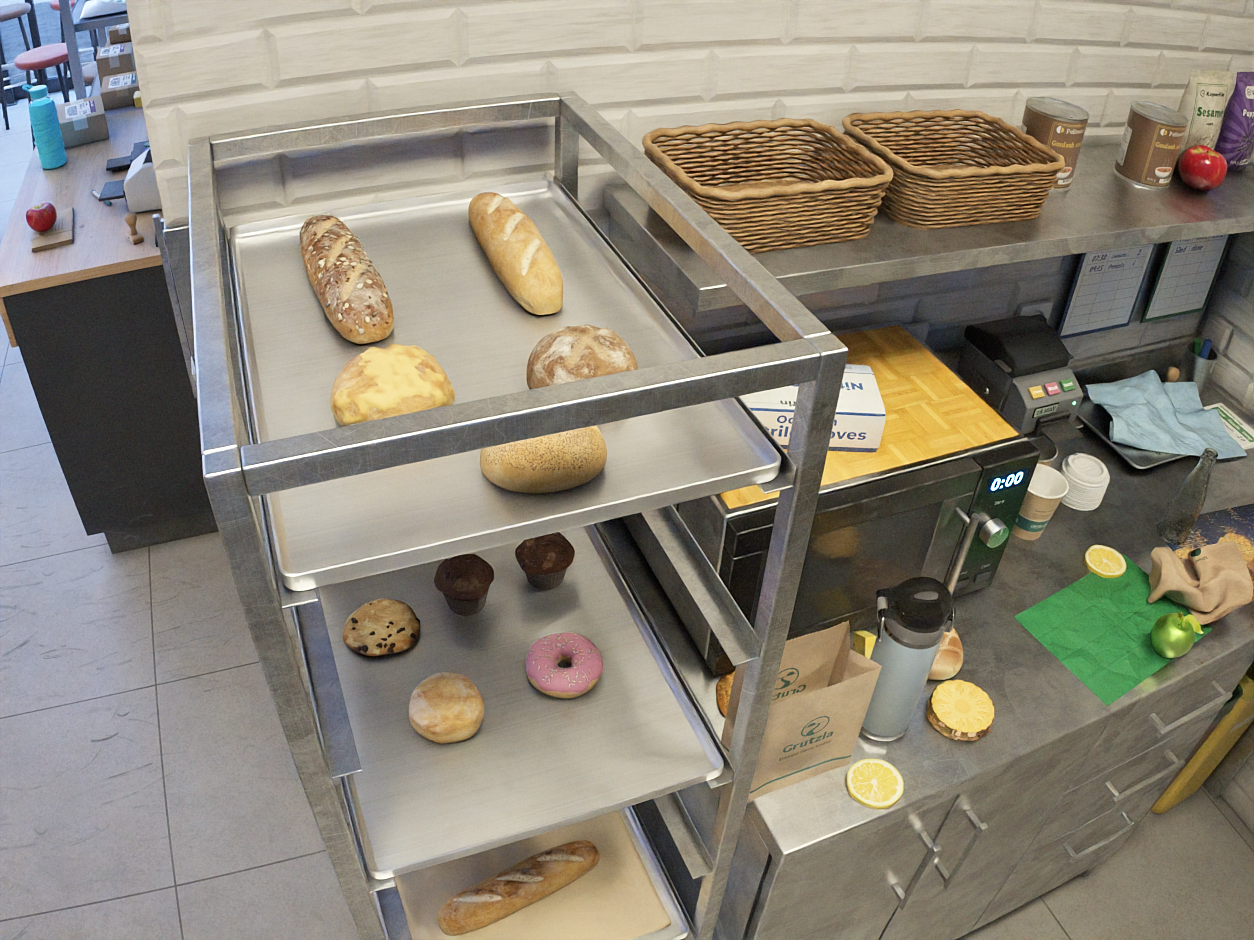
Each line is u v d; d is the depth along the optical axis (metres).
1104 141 1.621
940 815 1.316
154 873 1.965
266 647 0.686
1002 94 1.475
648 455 0.824
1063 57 1.474
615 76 1.224
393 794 1.033
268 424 0.832
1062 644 1.457
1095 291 1.819
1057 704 1.364
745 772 1.067
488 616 1.247
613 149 1.031
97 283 2.253
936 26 1.354
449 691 1.094
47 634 2.470
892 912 1.517
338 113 1.116
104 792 2.111
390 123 1.092
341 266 0.961
